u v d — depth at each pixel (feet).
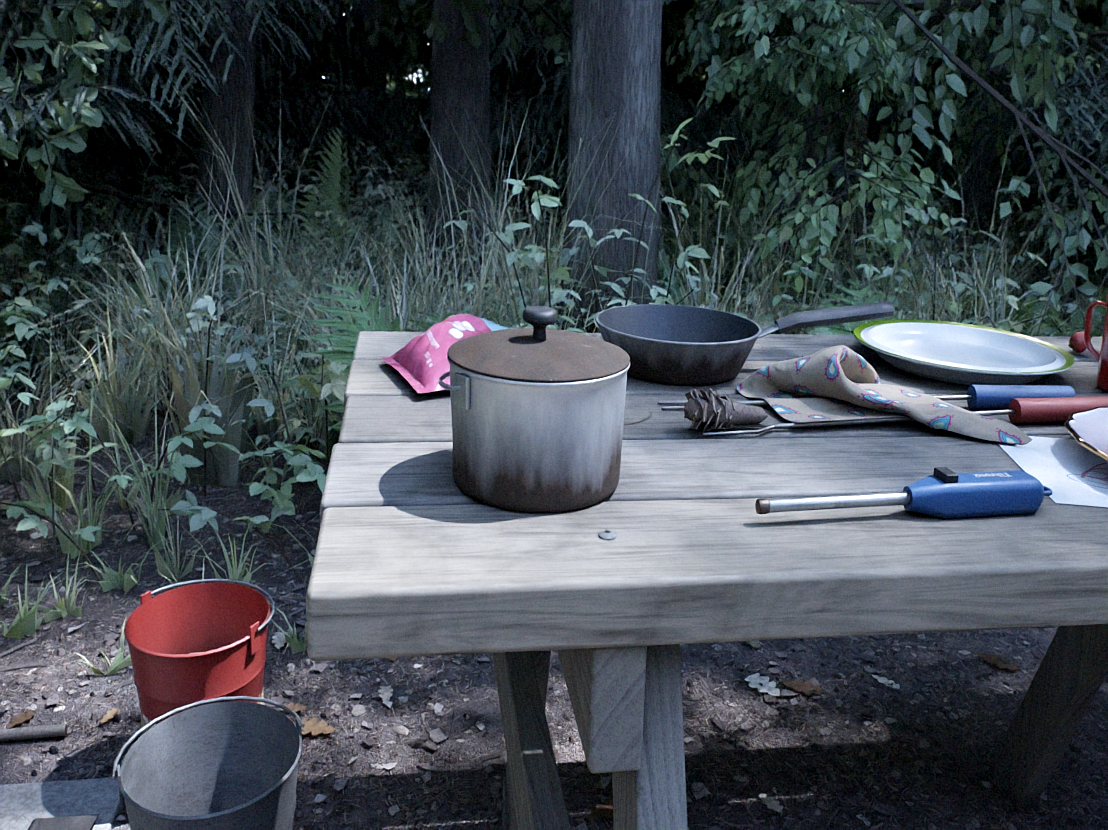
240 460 10.139
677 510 2.501
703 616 2.171
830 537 2.386
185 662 5.374
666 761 2.337
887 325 4.356
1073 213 14.926
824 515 2.514
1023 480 2.557
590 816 5.650
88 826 5.328
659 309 4.114
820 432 3.162
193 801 4.940
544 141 21.778
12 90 12.077
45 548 8.551
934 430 3.234
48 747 6.026
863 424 3.261
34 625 7.232
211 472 9.940
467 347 2.540
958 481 2.521
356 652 2.055
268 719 4.951
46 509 8.273
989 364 3.973
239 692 5.612
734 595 2.173
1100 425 3.128
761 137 15.543
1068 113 14.405
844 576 2.211
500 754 6.159
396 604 2.048
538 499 2.425
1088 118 14.263
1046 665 5.613
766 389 3.532
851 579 2.214
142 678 5.480
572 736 6.351
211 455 9.844
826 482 2.737
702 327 4.070
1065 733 5.538
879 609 2.241
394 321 10.084
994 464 2.943
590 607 2.122
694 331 4.081
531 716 3.836
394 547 2.225
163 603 5.995
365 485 2.565
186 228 14.489
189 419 9.272
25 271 14.415
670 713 2.355
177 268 13.281
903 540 2.389
